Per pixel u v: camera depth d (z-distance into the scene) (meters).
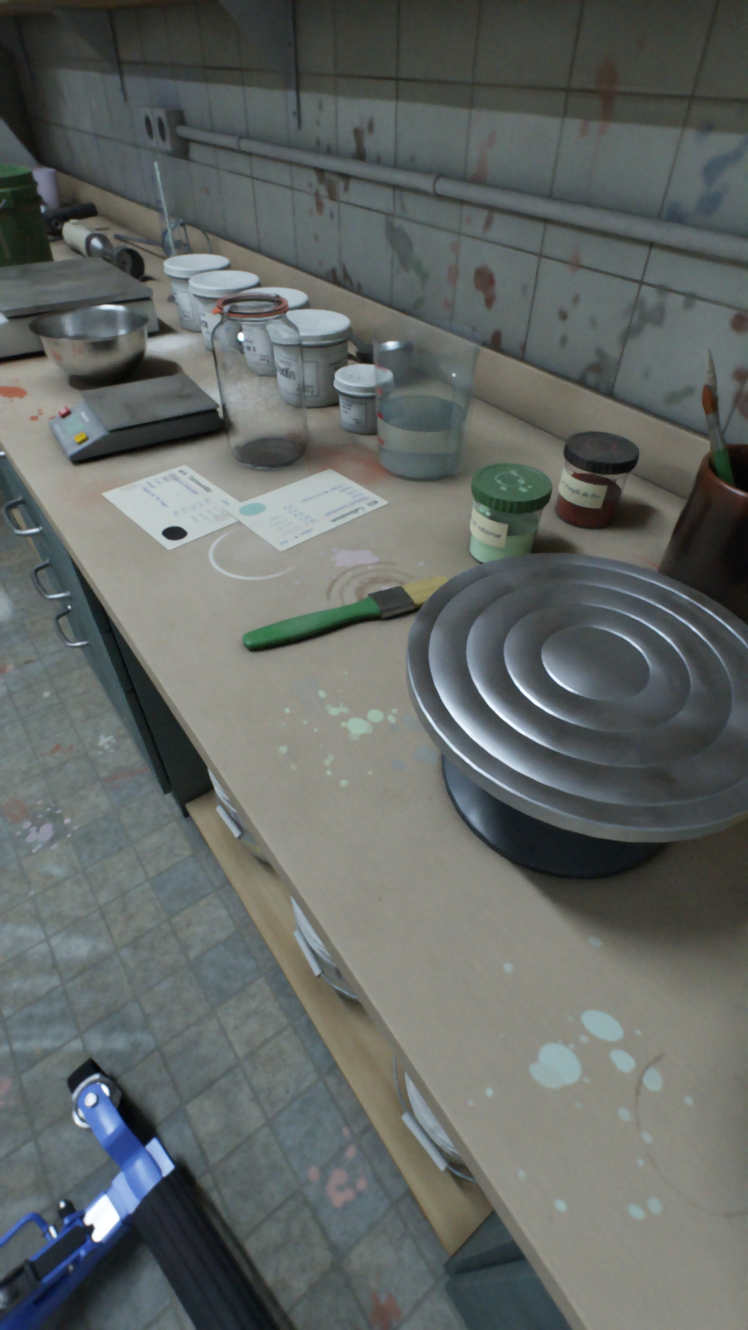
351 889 0.368
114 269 1.108
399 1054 0.321
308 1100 1.002
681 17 0.553
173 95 1.291
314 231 1.096
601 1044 0.313
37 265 1.114
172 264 1.052
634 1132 0.288
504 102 0.718
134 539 0.627
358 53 0.859
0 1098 0.993
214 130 1.221
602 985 0.334
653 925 0.358
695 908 0.366
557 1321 0.364
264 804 0.409
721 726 0.324
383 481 0.728
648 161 0.621
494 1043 0.312
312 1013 1.048
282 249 1.198
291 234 1.155
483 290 0.851
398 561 0.612
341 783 0.422
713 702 0.336
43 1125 0.969
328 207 1.040
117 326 0.953
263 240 1.239
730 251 0.575
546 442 0.816
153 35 1.260
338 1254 0.874
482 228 0.811
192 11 1.123
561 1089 0.299
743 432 0.653
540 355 0.819
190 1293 0.760
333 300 1.102
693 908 0.366
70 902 1.224
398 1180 0.933
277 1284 0.851
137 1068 1.027
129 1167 0.858
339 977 0.984
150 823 1.354
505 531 0.574
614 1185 0.274
